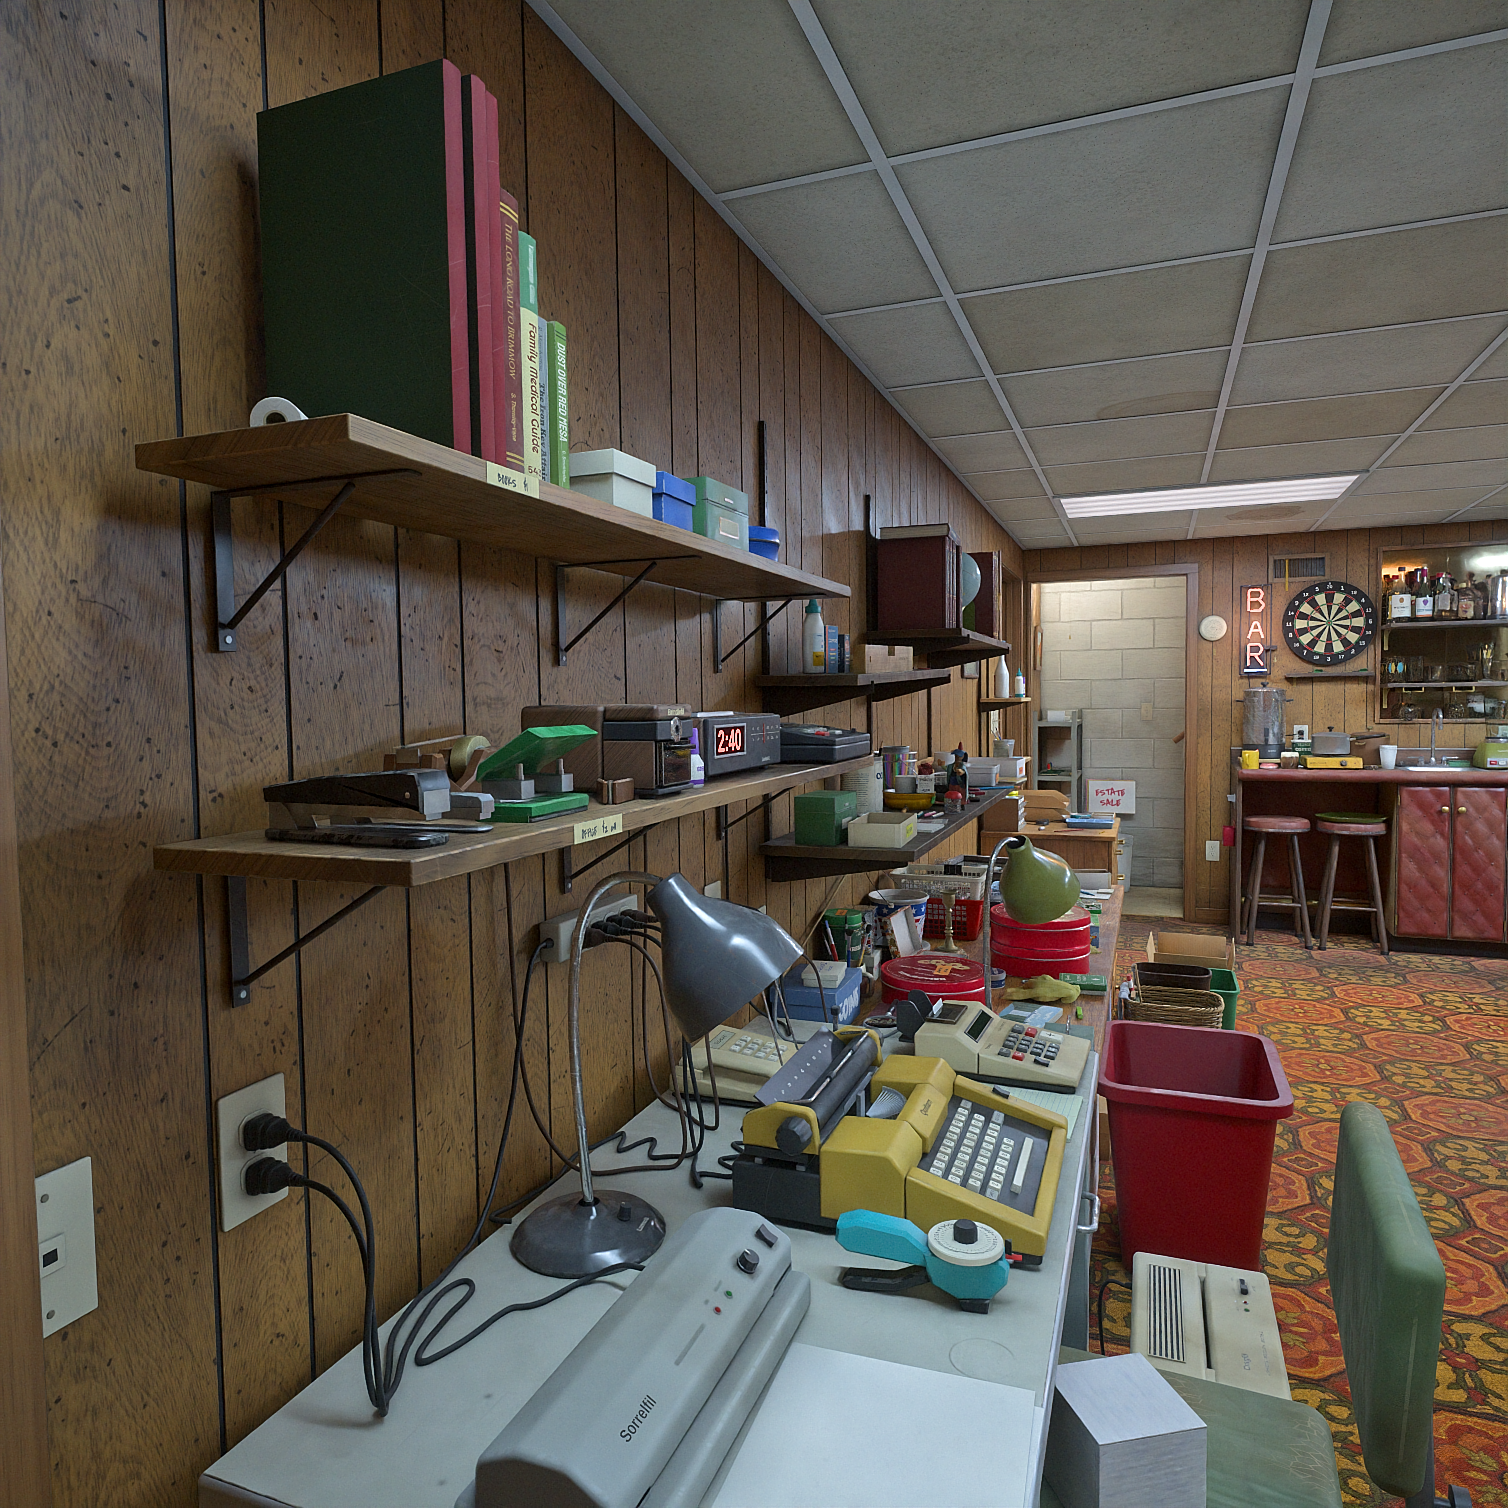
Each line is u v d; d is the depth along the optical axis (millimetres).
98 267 756
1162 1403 1073
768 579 1529
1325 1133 3084
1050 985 2261
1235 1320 1499
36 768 716
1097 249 2007
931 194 1777
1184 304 2299
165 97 809
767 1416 847
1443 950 5128
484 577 1196
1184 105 1518
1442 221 1903
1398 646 5483
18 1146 696
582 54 1373
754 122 1546
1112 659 7019
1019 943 2474
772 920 1076
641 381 1560
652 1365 783
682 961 1035
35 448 714
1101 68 1425
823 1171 1127
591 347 1420
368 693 1020
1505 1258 2396
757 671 2026
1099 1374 1120
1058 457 3773
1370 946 5312
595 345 1430
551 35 1321
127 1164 782
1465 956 5089
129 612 781
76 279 741
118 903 774
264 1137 868
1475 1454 1786
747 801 1980
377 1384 838
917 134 1587
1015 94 1484
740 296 1931
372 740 1025
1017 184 1746
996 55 1393
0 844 684
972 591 3115
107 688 765
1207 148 1639
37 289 715
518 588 1260
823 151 1631
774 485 2111
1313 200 1818
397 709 1059
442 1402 872
